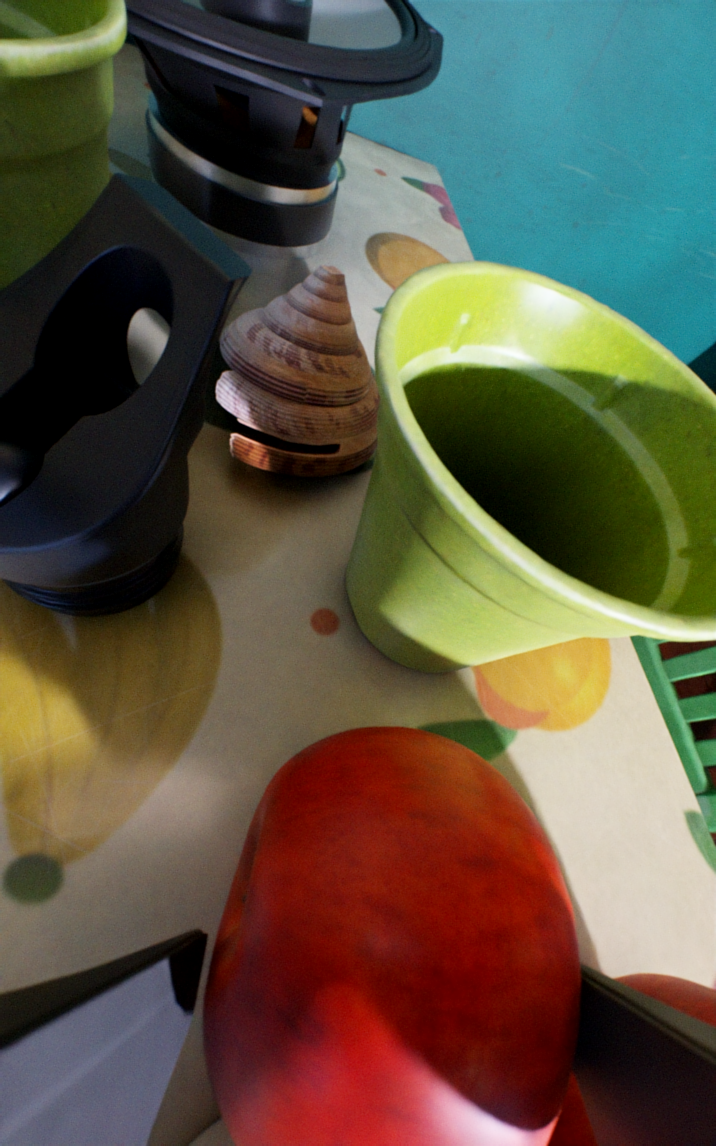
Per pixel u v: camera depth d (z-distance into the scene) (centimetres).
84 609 10.9
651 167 38.1
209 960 9.4
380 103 32.4
